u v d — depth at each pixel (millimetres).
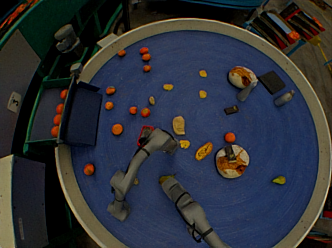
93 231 870
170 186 845
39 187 593
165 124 1007
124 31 1449
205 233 633
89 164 883
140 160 582
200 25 916
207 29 967
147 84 951
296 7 809
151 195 1025
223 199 1123
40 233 594
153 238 1047
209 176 1092
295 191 1248
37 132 601
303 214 1280
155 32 879
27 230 490
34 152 601
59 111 626
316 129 1269
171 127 1016
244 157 1022
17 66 224
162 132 640
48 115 620
